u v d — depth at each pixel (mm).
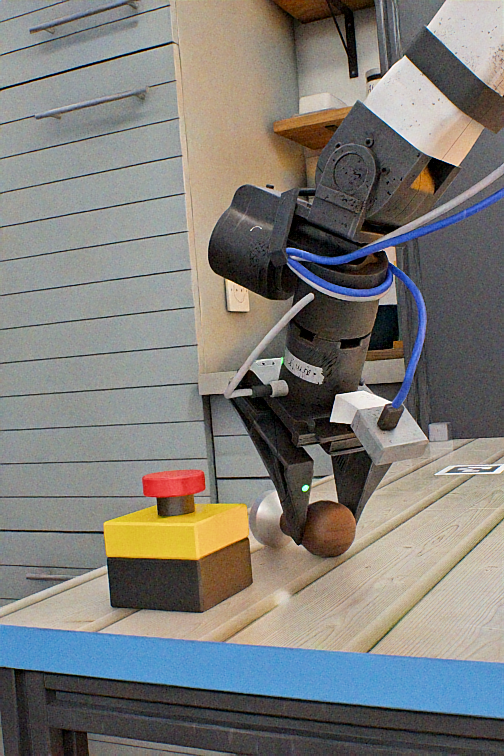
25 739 563
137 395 1745
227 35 1875
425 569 598
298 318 602
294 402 626
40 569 1873
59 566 1850
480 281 1379
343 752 459
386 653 438
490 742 434
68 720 539
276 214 599
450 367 1406
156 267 1713
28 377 1863
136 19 1708
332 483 1034
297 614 518
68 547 1837
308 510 652
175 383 1706
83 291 1791
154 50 1693
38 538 1871
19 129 1845
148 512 589
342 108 1923
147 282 1723
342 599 541
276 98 2080
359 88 2144
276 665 463
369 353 1585
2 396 1898
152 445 1735
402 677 433
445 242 1400
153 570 549
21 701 562
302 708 469
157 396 1725
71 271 1802
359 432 570
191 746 500
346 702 447
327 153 568
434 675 426
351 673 445
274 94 2071
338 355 601
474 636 452
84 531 1819
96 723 529
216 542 555
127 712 523
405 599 530
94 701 540
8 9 1845
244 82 1933
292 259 581
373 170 543
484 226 1372
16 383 1878
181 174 1679
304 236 601
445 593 535
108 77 1742
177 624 517
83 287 1791
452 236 1395
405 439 560
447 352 1407
